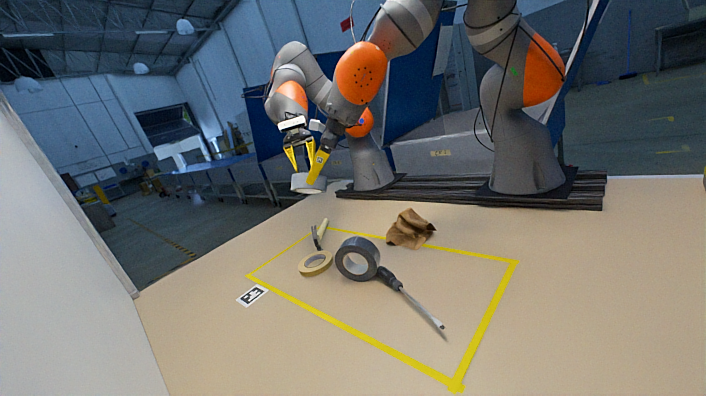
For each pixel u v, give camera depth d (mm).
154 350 810
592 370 438
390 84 2173
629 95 4400
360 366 564
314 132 3284
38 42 12940
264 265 1108
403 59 2184
